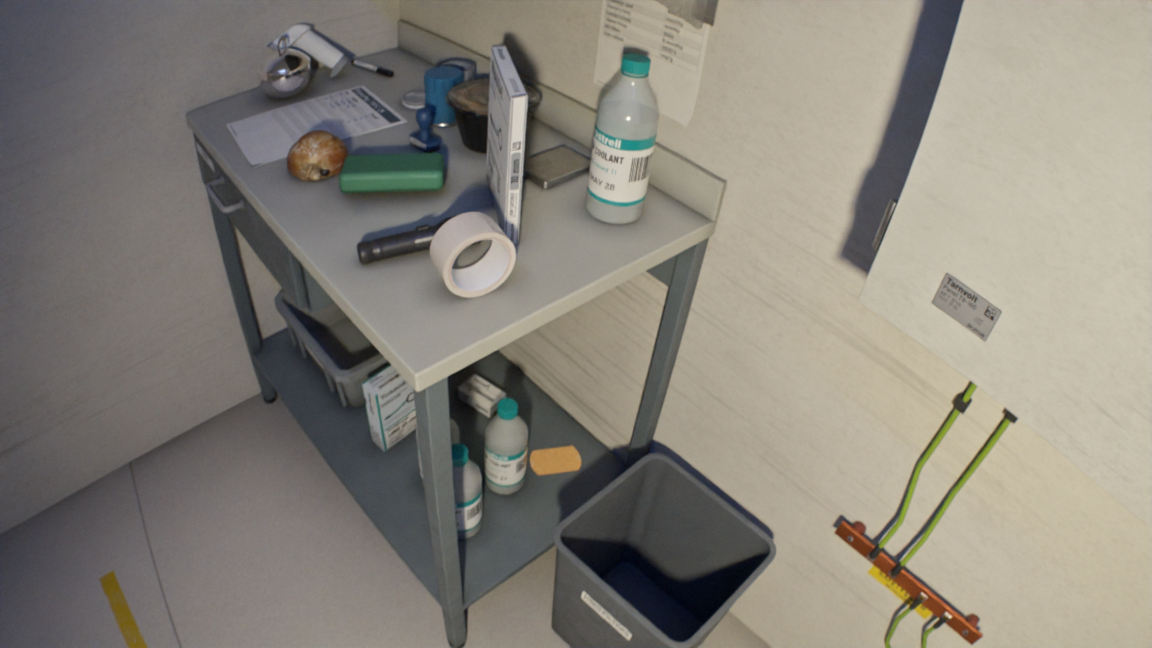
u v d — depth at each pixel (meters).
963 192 0.547
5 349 1.139
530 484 1.464
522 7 1.149
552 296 0.867
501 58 0.880
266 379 1.737
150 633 1.247
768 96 0.875
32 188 1.027
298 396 1.571
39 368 1.233
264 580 1.412
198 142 1.198
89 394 1.381
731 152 0.967
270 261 1.065
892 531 0.973
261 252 1.091
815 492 1.126
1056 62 0.418
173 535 1.448
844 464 1.050
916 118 0.724
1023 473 0.786
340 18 1.350
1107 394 0.491
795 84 0.834
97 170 1.128
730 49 0.883
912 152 0.750
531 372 1.687
